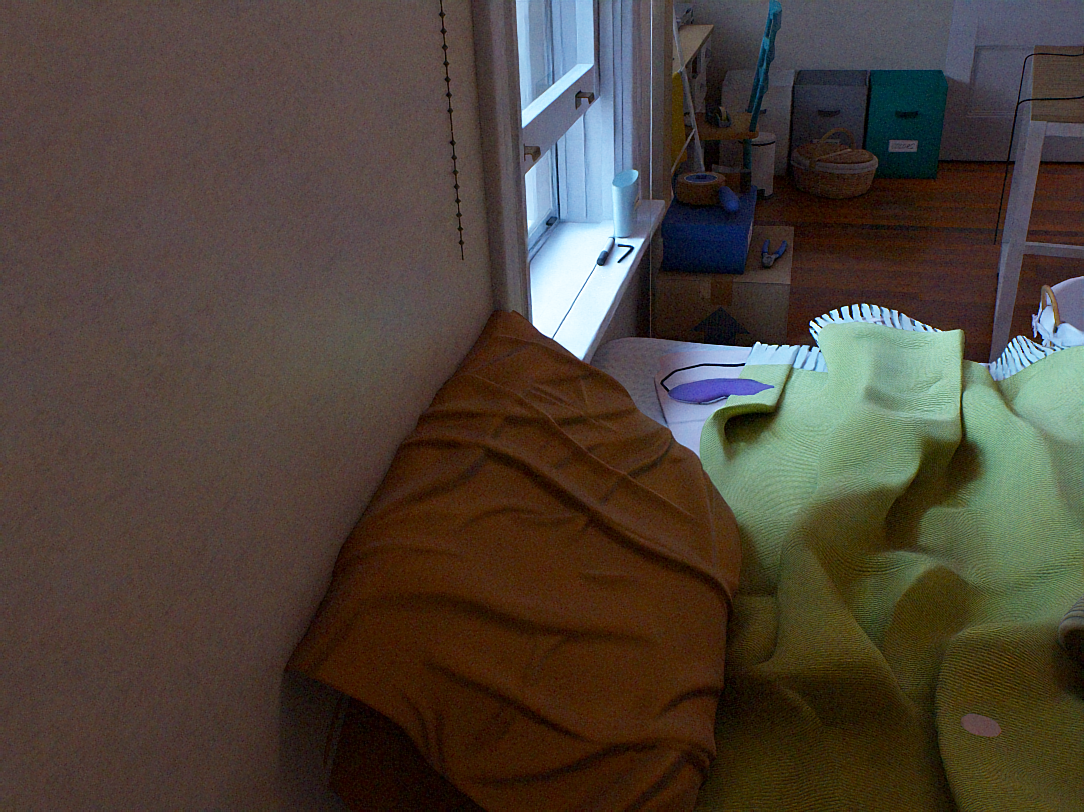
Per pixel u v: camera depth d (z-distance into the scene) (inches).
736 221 95.00
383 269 41.00
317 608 37.69
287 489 34.77
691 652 44.44
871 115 197.53
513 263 55.95
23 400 22.76
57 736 24.70
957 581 51.87
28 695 23.64
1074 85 118.84
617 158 87.18
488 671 38.08
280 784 35.99
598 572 44.11
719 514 53.55
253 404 32.20
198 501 29.68
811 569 50.21
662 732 40.42
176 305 27.91
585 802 38.37
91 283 24.58
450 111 46.27
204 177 28.70
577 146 87.57
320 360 36.35
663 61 103.69
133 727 27.56
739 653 47.25
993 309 145.25
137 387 26.57
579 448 48.31
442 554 38.91
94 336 24.83
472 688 37.76
